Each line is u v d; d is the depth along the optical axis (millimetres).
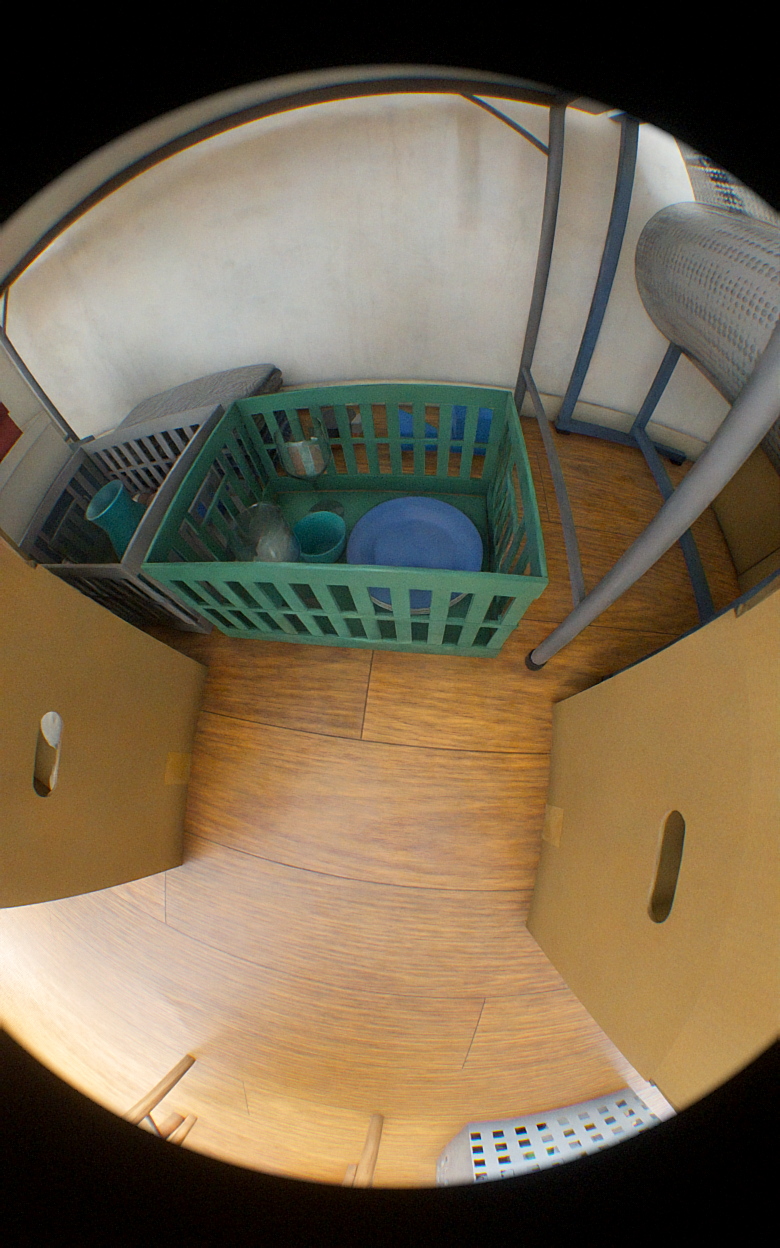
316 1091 178
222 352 558
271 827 394
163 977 275
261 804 407
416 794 406
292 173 185
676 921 108
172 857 350
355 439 478
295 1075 198
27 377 372
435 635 402
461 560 487
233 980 291
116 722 290
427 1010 273
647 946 119
